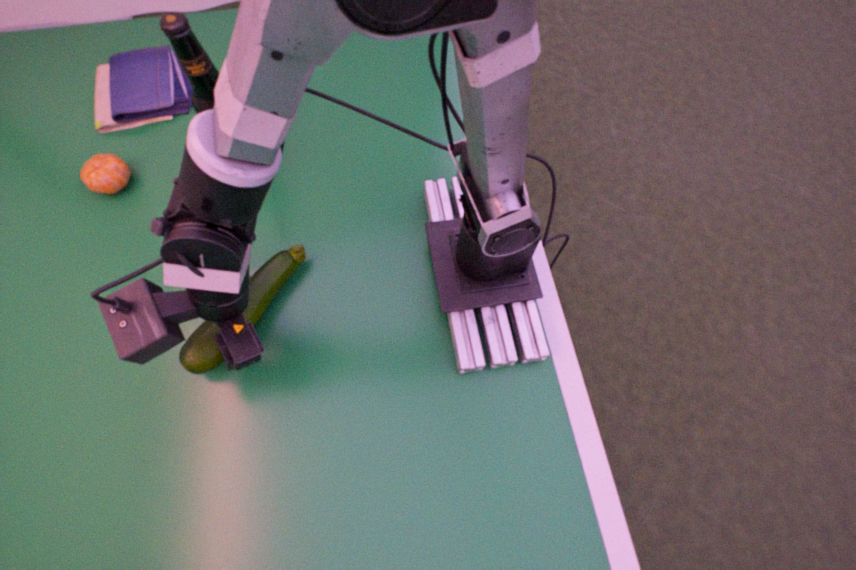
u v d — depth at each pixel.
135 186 0.641
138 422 0.510
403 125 0.691
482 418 0.516
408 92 0.719
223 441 0.503
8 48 0.753
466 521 0.473
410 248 0.604
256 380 0.531
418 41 0.767
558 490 0.486
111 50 0.752
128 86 0.691
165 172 0.651
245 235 0.340
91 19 0.776
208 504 0.477
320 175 0.652
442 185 0.610
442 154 0.669
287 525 0.470
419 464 0.495
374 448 0.501
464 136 0.683
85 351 0.543
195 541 0.463
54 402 0.518
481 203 0.423
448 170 0.657
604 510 0.481
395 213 0.626
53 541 0.462
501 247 0.433
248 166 0.279
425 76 0.734
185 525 0.469
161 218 0.316
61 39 0.762
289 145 0.673
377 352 0.546
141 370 0.534
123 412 0.515
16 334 0.551
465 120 0.340
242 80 0.227
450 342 0.552
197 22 0.782
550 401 0.524
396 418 0.515
